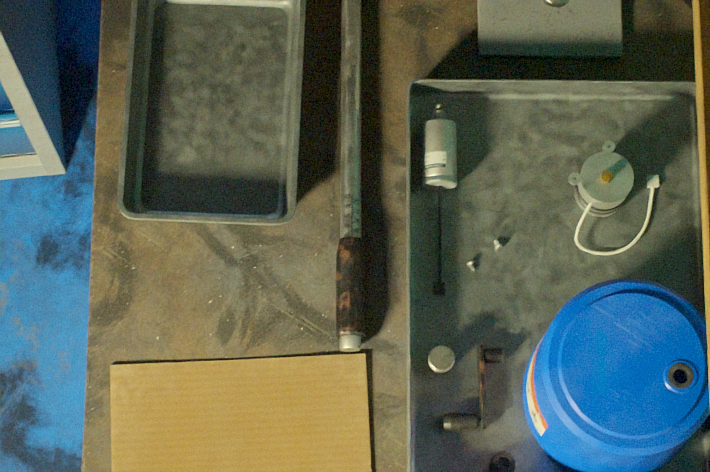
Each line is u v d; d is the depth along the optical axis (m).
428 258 2.084
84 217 2.975
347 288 2.045
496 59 2.148
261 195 2.102
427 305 2.071
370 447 2.033
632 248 2.090
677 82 2.096
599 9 2.154
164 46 2.145
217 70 2.139
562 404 1.881
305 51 2.147
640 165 2.115
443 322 2.066
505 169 2.112
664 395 1.880
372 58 2.146
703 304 2.069
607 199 2.040
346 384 2.045
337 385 2.045
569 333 1.895
